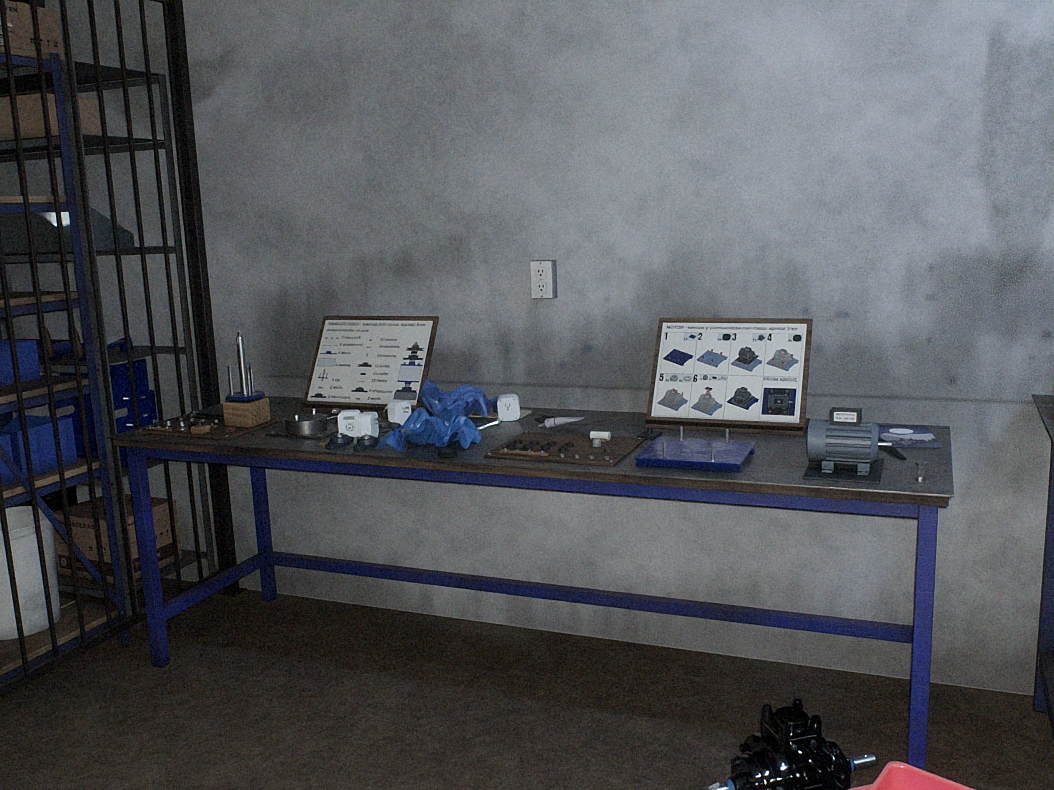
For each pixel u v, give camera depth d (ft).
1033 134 8.250
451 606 11.418
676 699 9.336
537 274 10.062
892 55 8.550
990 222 8.505
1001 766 8.003
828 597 9.688
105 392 10.442
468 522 11.112
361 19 10.435
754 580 9.948
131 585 10.846
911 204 8.721
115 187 12.153
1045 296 8.449
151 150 11.831
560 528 10.680
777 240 9.227
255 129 11.206
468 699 9.494
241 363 9.995
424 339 10.589
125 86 10.483
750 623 9.775
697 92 9.248
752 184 9.216
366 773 8.287
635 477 7.805
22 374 10.268
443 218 10.511
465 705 9.380
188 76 11.296
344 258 11.077
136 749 8.791
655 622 10.459
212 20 11.150
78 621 10.558
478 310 10.559
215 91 11.317
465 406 9.893
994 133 8.362
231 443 9.372
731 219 9.353
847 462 7.553
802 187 9.050
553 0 9.606
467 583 10.963
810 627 9.547
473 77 10.076
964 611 9.212
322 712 9.346
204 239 11.661
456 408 9.772
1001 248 8.510
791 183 9.080
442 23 10.093
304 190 11.109
